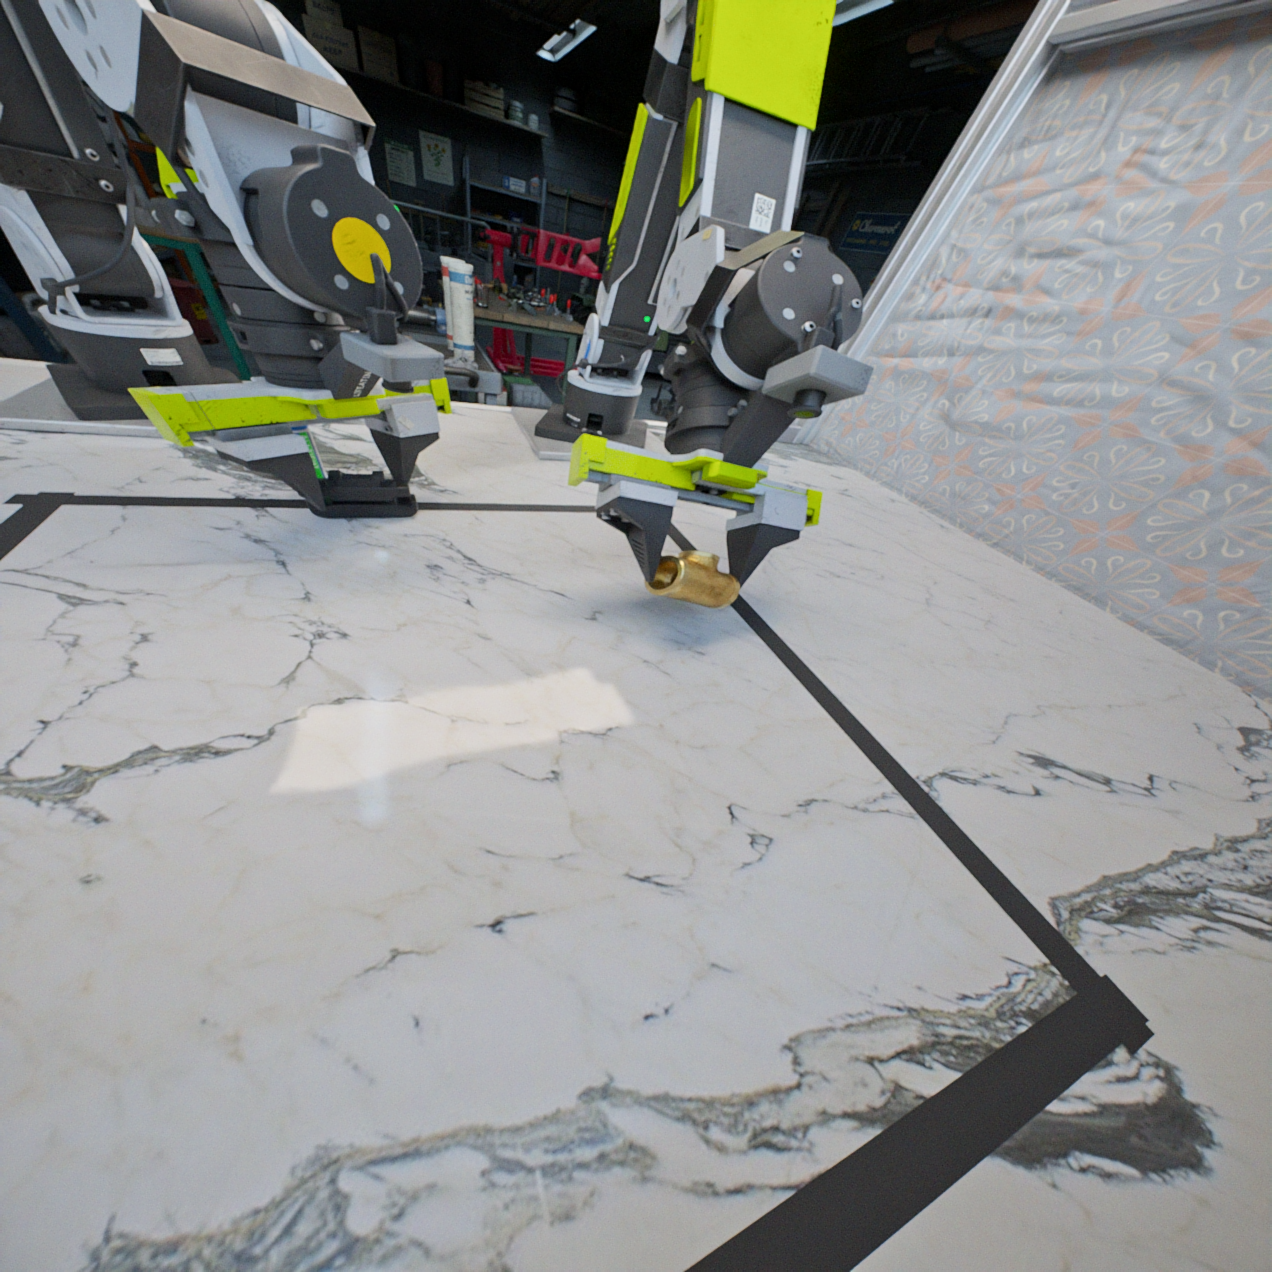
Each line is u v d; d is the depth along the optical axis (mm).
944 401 610
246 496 354
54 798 171
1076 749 303
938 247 590
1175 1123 157
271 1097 125
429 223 5762
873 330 673
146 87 160
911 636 376
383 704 230
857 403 730
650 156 335
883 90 4108
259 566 294
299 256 184
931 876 212
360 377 258
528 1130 129
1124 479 463
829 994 168
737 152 251
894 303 640
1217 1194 145
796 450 783
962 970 183
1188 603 435
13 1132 113
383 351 218
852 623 375
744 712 273
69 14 162
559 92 4976
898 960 182
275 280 209
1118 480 467
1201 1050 177
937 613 416
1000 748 290
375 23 4433
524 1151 126
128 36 154
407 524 366
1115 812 266
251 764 194
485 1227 115
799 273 209
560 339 6154
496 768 214
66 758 182
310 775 195
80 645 224
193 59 151
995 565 536
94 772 180
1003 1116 150
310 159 175
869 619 385
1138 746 318
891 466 691
